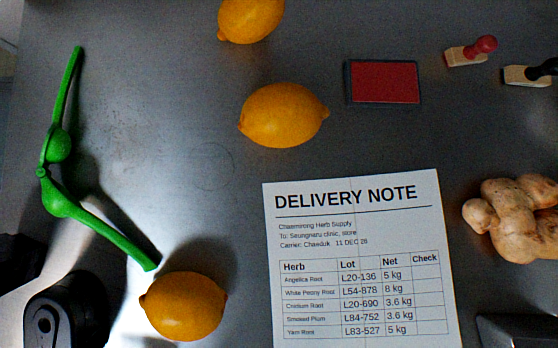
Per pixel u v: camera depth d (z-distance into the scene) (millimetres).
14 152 505
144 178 432
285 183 375
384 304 306
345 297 321
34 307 336
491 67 328
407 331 290
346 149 364
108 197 440
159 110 450
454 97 336
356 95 363
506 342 238
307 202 362
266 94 352
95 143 467
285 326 332
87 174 458
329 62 396
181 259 390
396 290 306
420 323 288
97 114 477
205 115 429
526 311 261
